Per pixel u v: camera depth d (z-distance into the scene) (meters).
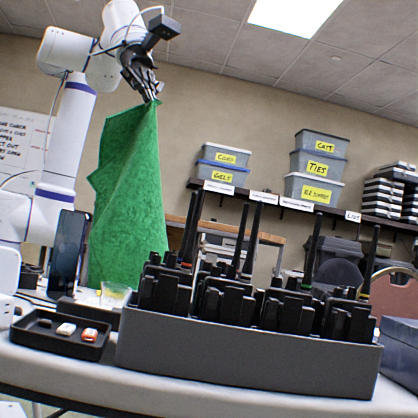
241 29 4.225
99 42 1.237
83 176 5.173
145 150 1.065
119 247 1.034
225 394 0.528
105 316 0.690
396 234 5.952
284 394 0.557
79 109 1.739
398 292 2.254
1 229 1.615
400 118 5.881
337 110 5.845
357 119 5.899
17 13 4.365
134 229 1.046
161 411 0.509
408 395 0.637
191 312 0.656
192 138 5.455
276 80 5.435
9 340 0.502
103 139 1.096
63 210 0.833
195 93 5.476
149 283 0.545
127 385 0.502
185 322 0.538
